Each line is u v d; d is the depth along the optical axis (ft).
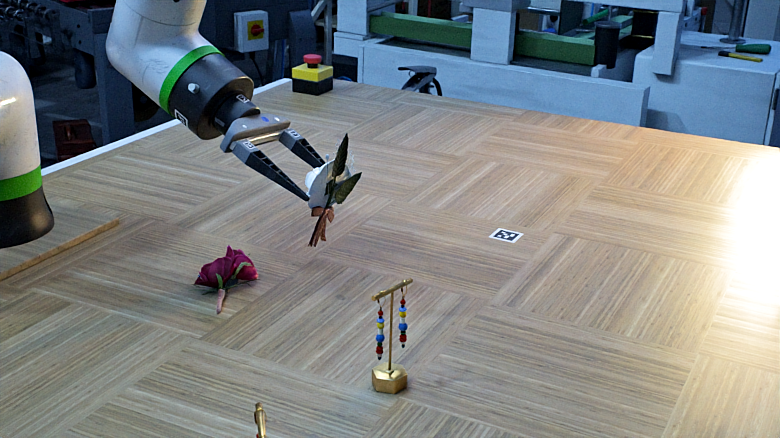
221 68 4.095
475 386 3.663
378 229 5.007
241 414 3.451
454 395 3.602
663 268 4.684
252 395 3.563
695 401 3.629
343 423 3.417
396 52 10.787
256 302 4.228
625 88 9.633
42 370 3.686
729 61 9.759
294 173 5.739
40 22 12.042
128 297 4.239
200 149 6.084
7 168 4.498
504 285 4.456
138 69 4.139
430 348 3.910
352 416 3.458
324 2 16.077
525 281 4.501
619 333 4.079
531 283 4.484
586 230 5.082
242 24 12.135
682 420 3.512
